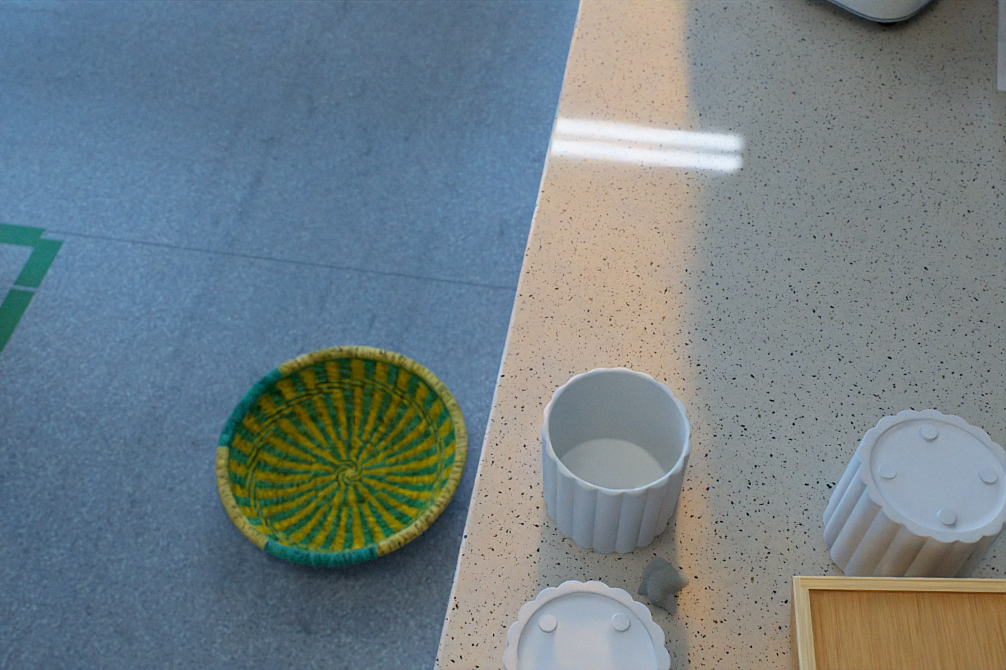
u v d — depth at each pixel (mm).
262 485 1694
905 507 584
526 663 539
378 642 1559
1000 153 856
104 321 1933
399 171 2136
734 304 775
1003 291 774
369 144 2186
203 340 1900
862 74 918
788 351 749
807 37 949
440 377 1834
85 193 2127
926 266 790
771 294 780
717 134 881
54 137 2227
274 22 2432
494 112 2230
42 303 1963
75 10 2479
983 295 772
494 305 1924
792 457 699
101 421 1805
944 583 550
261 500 1671
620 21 973
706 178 852
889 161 855
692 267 798
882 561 611
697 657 622
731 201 836
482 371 1838
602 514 616
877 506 585
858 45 940
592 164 866
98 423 1803
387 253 2007
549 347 758
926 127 876
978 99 893
